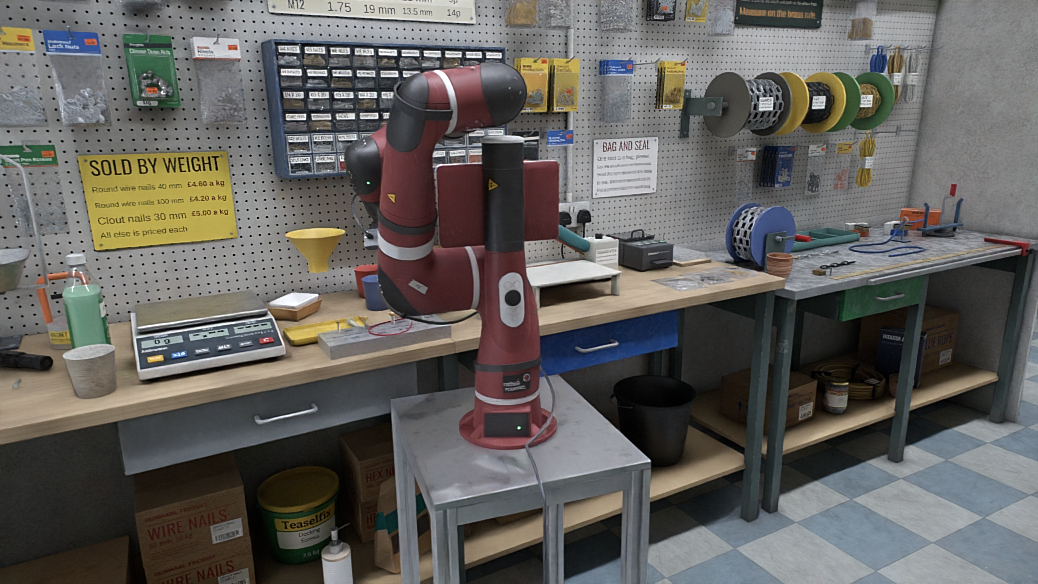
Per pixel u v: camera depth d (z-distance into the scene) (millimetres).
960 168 3290
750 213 2602
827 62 3011
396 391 1674
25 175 1429
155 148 1836
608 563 2282
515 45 2274
